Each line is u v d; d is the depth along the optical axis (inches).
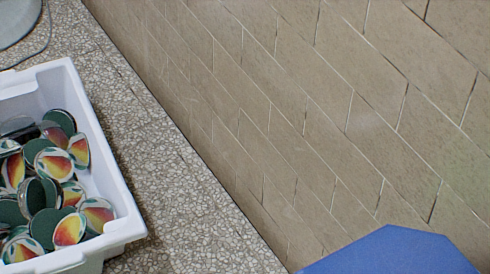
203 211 72.79
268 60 57.11
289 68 54.88
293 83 55.21
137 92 82.30
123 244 68.26
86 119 72.42
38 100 75.23
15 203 66.74
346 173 53.62
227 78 64.45
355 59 47.44
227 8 59.61
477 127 40.17
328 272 39.36
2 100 73.36
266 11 54.60
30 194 65.58
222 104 67.37
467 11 37.57
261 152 64.23
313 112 54.35
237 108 65.01
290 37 53.13
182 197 73.74
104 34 87.95
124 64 84.94
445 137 42.78
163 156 76.86
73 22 89.11
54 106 78.60
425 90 42.74
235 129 67.01
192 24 66.40
